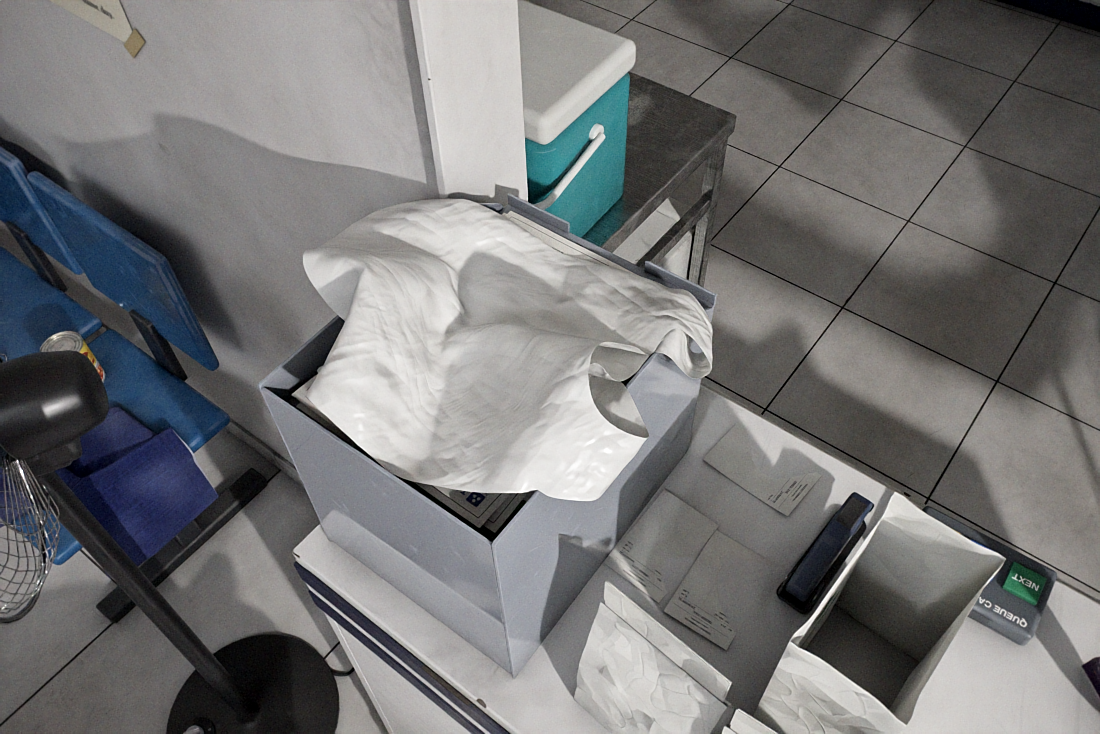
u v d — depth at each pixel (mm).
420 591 864
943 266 2449
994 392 2187
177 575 1943
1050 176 2661
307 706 1740
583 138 1152
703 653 876
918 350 2272
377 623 913
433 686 920
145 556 1600
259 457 2123
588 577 916
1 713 1773
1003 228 2532
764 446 1020
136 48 1134
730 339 2309
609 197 1302
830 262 2468
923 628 821
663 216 1695
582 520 802
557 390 677
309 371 790
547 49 1147
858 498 917
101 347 1799
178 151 1270
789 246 2510
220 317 1651
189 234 1465
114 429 1656
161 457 1620
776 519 963
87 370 962
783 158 2742
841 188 2652
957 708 839
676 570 930
